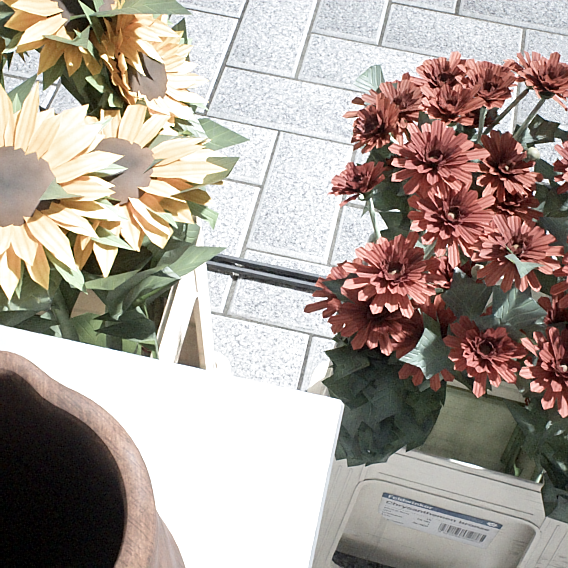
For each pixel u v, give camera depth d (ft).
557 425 2.001
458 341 1.979
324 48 5.000
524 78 2.410
